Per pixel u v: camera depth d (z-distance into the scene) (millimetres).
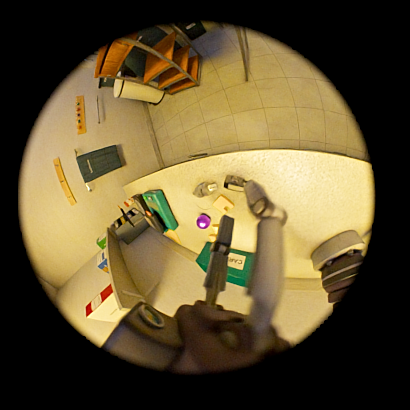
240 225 196
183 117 811
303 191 78
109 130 592
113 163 723
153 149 1263
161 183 290
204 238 330
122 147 825
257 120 479
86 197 516
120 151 816
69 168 291
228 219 88
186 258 483
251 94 343
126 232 655
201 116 716
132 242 712
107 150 621
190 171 196
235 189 114
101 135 528
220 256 57
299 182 79
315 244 75
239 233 211
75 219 381
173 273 407
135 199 475
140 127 960
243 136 642
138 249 620
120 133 737
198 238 359
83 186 476
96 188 623
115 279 210
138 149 1039
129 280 309
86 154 412
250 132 583
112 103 437
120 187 902
